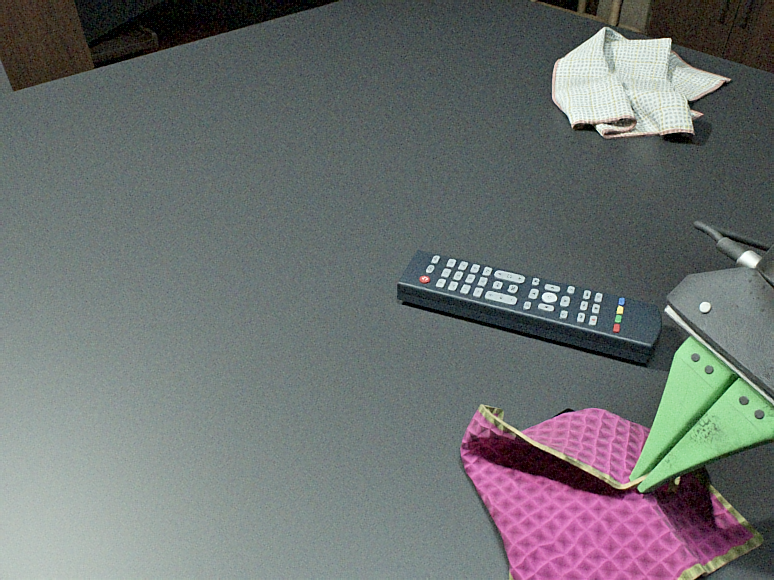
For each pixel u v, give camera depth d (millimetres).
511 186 687
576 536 366
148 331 530
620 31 1023
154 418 463
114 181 708
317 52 979
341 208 661
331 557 383
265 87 887
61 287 574
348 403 470
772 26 2008
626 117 753
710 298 335
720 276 335
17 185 705
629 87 811
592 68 859
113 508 410
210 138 779
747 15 2048
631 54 886
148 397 478
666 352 503
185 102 855
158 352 512
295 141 769
